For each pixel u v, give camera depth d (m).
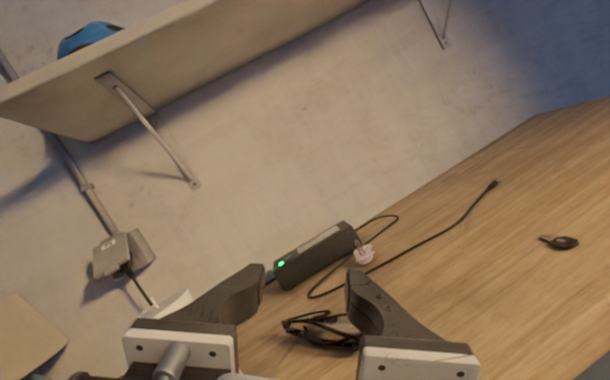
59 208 0.684
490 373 0.242
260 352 0.463
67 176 0.685
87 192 0.675
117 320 0.707
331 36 0.779
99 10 0.690
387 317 0.148
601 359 0.267
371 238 0.644
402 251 0.521
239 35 0.590
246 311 0.172
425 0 0.815
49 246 0.682
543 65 0.884
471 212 0.518
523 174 0.547
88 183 0.674
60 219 0.685
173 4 0.716
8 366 0.526
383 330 0.139
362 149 0.798
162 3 0.712
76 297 0.693
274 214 0.763
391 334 0.137
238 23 0.547
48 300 0.683
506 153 0.697
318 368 0.358
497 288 0.323
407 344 0.120
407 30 0.813
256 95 0.751
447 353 0.117
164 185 0.719
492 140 0.861
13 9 0.663
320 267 0.628
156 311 0.352
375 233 0.672
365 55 0.795
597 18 0.912
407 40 0.814
